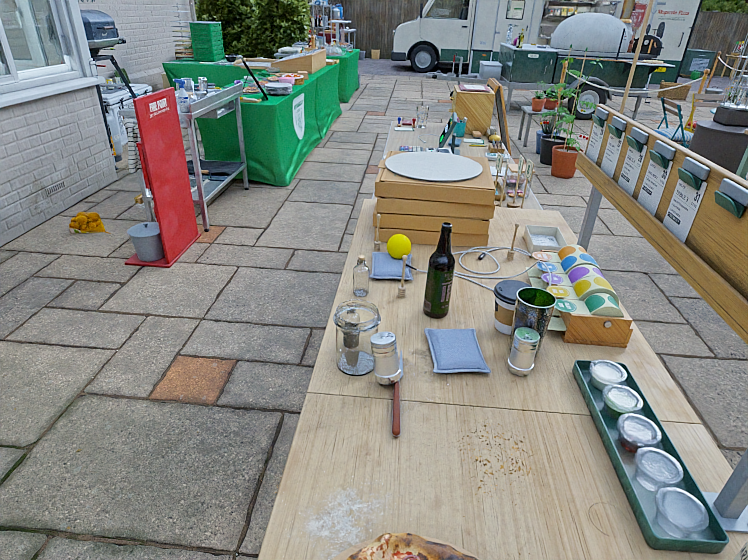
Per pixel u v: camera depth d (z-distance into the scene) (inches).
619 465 27.93
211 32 253.49
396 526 25.06
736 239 25.40
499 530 25.05
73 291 107.13
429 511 25.88
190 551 57.50
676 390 34.98
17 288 107.39
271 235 136.63
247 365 87.46
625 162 39.22
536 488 27.36
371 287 46.34
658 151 33.53
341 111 289.58
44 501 62.34
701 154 147.43
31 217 134.58
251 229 139.77
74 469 66.81
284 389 82.40
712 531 24.99
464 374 35.76
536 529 25.16
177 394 80.43
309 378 85.04
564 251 47.10
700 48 582.20
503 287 39.43
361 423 31.20
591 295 39.87
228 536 59.30
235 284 112.35
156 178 109.30
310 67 228.49
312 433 30.32
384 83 417.23
